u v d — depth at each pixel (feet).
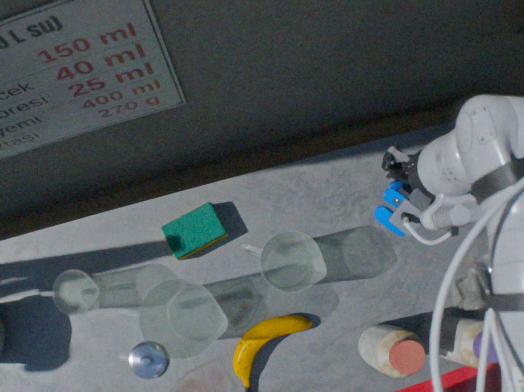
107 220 2.745
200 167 3.334
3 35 1.307
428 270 2.669
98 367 2.568
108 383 2.549
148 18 1.480
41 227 3.702
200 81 2.058
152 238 2.722
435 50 2.359
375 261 2.684
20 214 3.189
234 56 1.920
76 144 2.325
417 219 1.850
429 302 2.630
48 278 2.675
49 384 2.544
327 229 2.724
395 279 2.661
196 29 1.645
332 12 1.764
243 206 2.756
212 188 2.780
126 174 3.025
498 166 1.164
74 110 1.947
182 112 2.332
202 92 2.173
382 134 3.781
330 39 1.983
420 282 2.655
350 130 3.432
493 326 1.124
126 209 2.758
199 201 2.764
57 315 2.630
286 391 2.538
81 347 2.592
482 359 1.133
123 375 2.560
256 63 2.034
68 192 3.035
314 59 2.140
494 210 1.076
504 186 1.149
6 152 2.125
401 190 2.258
